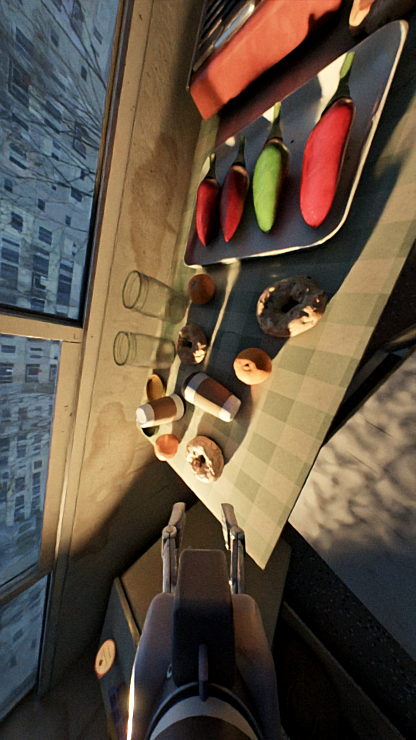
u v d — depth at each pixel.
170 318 0.440
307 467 0.228
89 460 0.466
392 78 0.172
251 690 0.054
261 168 0.239
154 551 0.748
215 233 0.346
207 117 0.344
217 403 0.269
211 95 0.310
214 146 0.360
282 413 0.251
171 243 0.443
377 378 0.760
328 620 0.840
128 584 0.634
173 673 0.053
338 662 0.744
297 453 0.236
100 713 0.651
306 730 0.632
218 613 0.056
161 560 0.725
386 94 0.174
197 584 0.064
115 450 0.522
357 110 0.205
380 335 0.759
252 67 0.265
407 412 0.291
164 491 0.827
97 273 0.350
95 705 0.662
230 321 0.318
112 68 0.311
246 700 0.051
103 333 0.389
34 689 0.660
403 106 0.181
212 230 0.331
